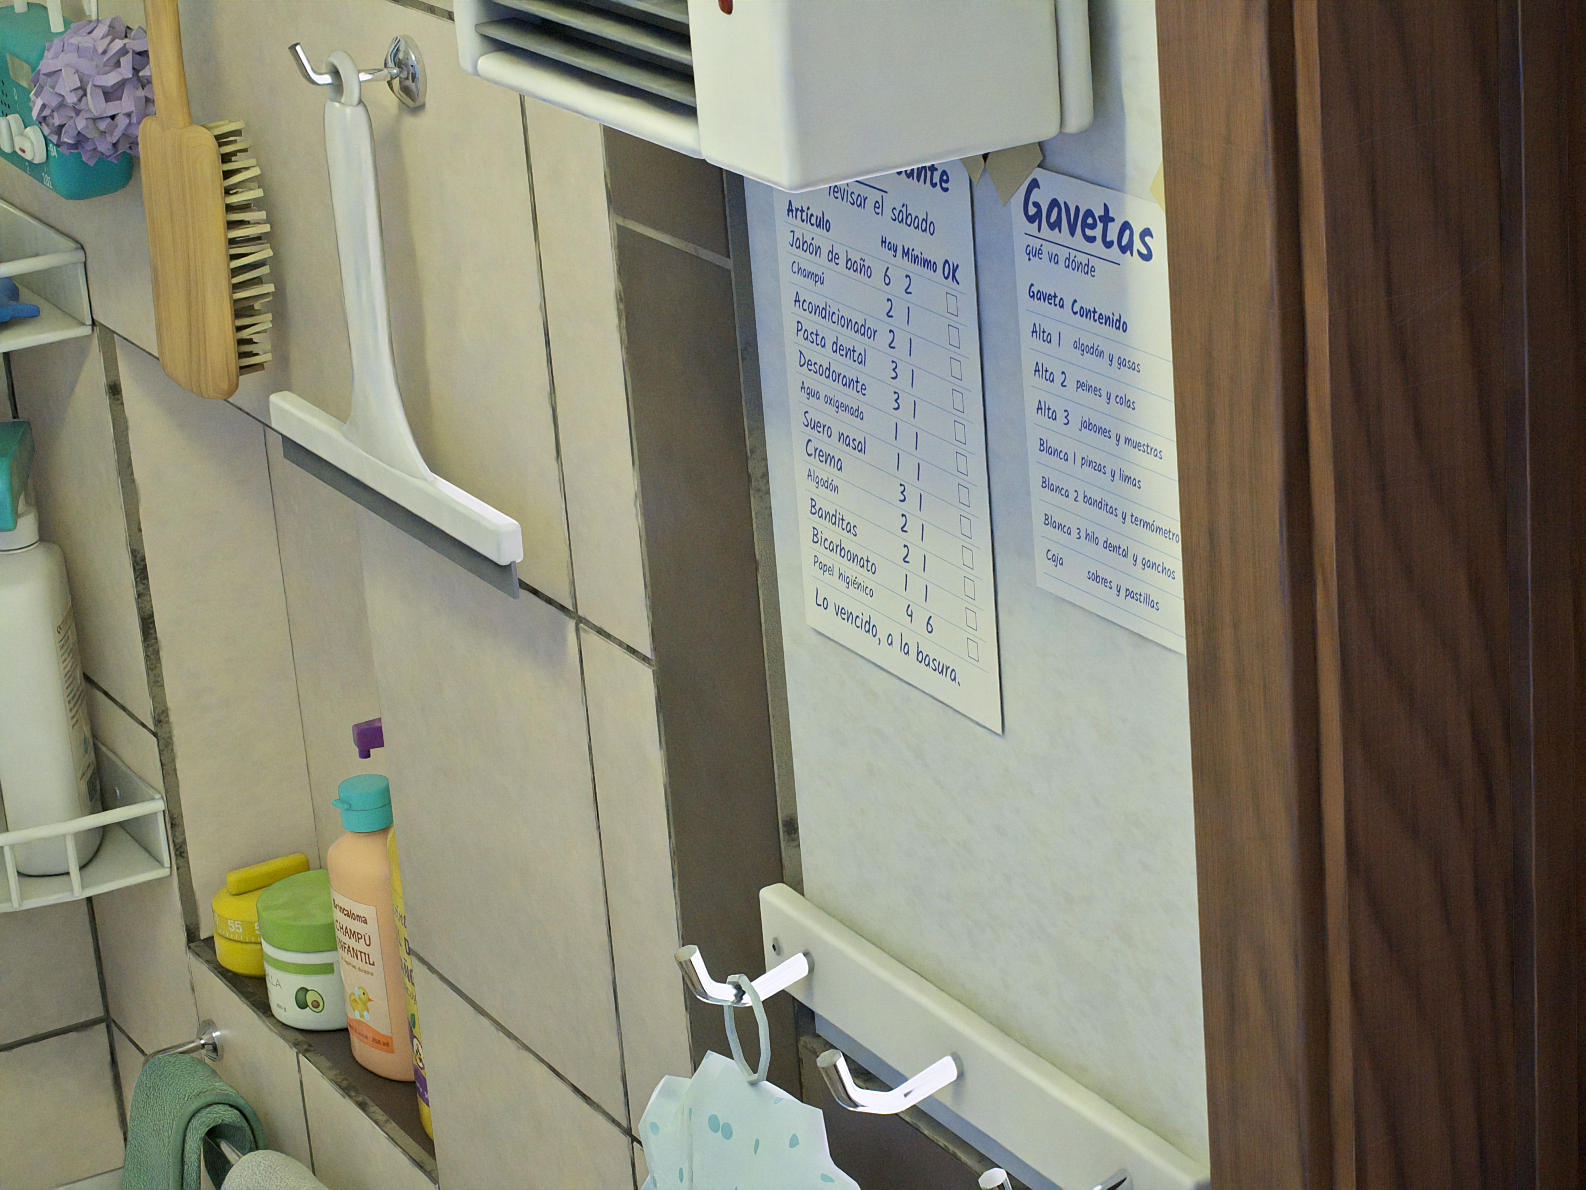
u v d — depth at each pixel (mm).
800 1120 1494
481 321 1684
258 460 2246
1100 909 1345
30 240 2232
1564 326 1152
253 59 1857
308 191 1833
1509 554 1177
